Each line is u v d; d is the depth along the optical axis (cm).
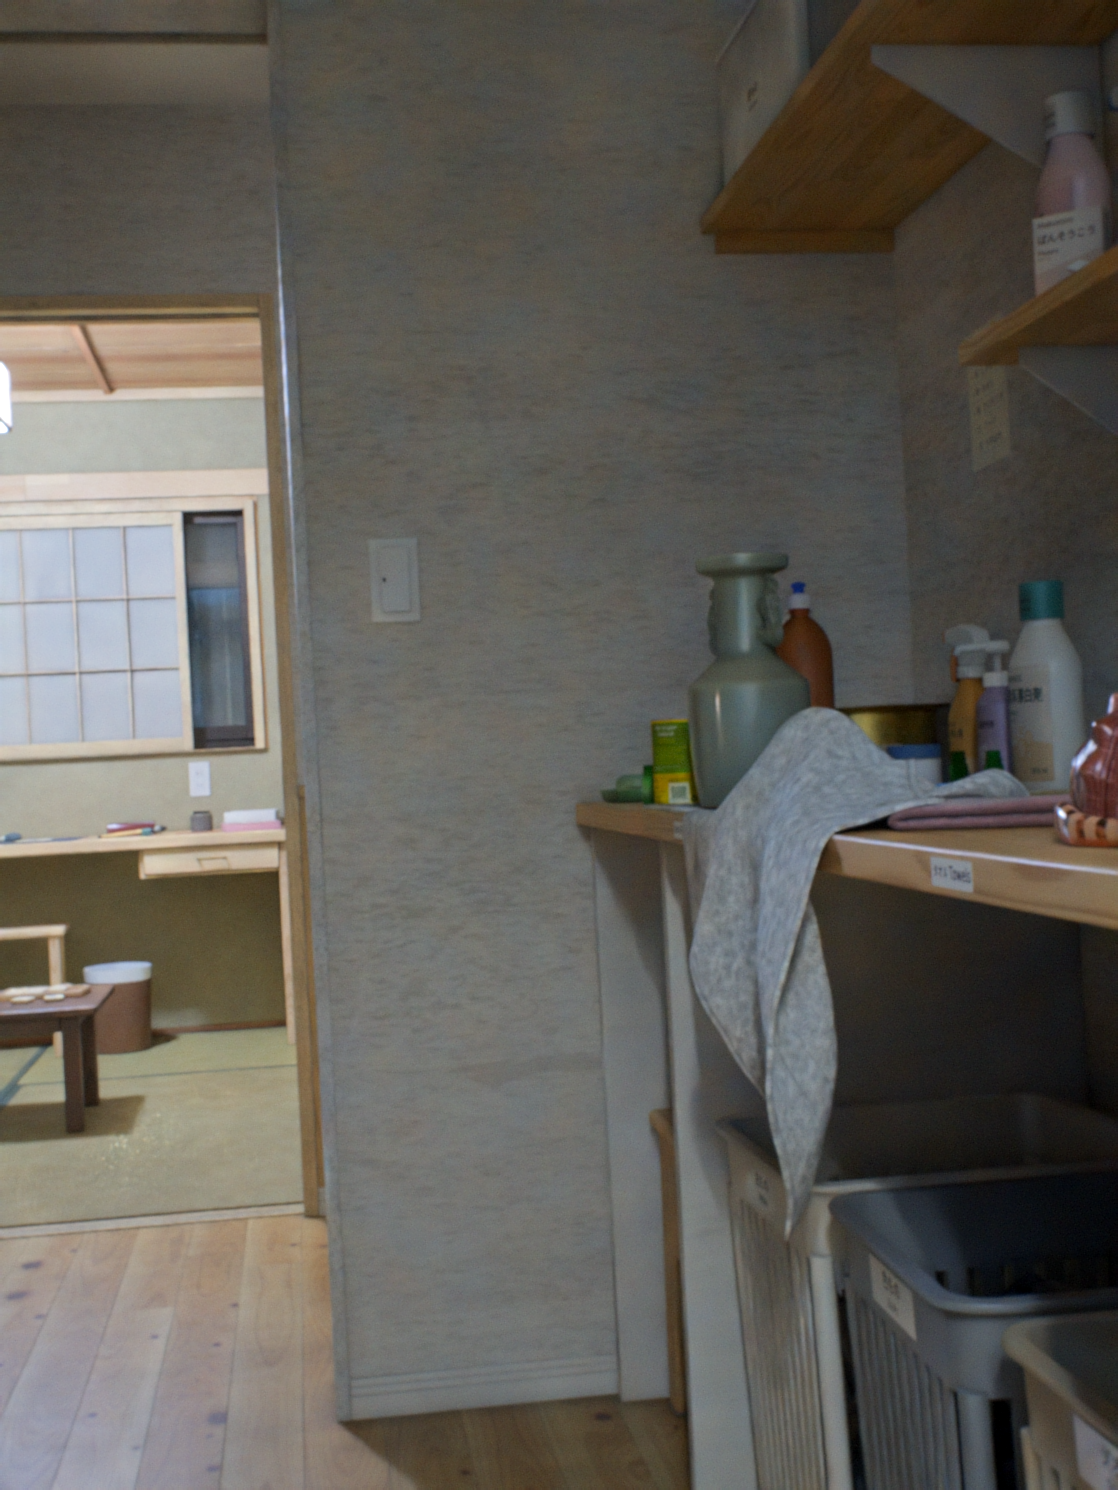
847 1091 213.0
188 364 612.0
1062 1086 216.8
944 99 198.4
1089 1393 115.7
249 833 604.2
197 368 619.6
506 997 262.1
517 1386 261.1
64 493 643.8
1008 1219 170.7
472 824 261.7
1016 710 205.6
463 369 262.2
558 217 264.4
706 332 267.4
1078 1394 115.6
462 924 261.3
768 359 268.7
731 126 252.9
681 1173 210.1
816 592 269.3
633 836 260.5
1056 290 168.3
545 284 264.1
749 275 268.4
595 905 260.7
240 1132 465.3
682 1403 252.7
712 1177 210.6
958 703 229.9
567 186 264.7
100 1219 382.1
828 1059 146.0
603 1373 262.9
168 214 374.5
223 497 653.1
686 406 266.8
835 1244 174.6
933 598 261.6
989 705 215.5
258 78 363.2
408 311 261.2
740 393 268.0
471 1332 260.8
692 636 266.6
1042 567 223.4
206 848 604.3
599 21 265.6
